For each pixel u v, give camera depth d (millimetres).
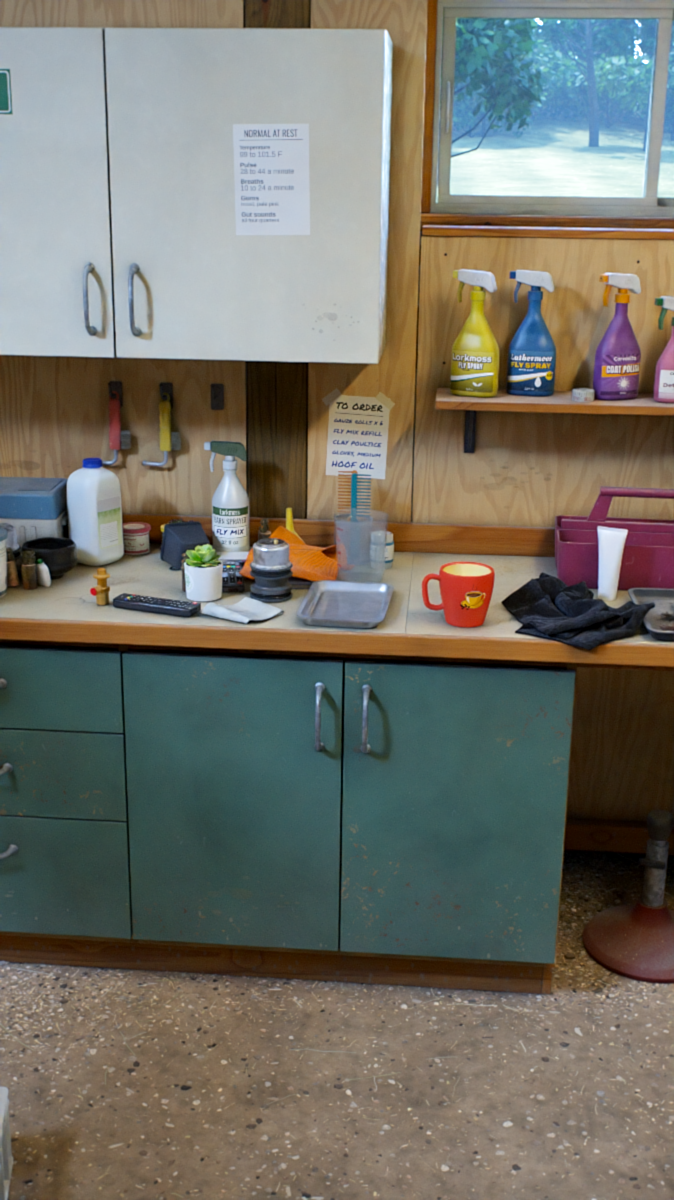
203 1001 2910
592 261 2979
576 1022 2855
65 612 2730
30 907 2911
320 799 2773
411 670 2669
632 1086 2657
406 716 2700
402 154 2945
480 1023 2846
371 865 2809
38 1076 2663
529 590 2770
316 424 3143
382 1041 2782
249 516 3224
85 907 2899
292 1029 2818
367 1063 2713
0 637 2691
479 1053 2749
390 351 3077
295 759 2750
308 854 2814
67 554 2920
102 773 2798
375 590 2875
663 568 2891
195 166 2683
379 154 2647
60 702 2757
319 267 2723
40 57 2646
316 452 3163
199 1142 2484
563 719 2673
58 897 2897
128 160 2691
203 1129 2519
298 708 2715
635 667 2648
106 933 2914
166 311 2776
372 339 2757
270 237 2713
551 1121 2555
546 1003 2919
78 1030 2806
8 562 2870
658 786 3346
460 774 2729
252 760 2759
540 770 2711
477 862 2786
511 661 2667
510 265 2997
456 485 3159
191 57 2622
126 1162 2433
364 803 2767
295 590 2895
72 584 2916
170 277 2754
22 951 3029
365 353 2767
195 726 2747
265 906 2860
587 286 2996
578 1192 2377
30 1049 2744
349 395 3116
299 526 3203
